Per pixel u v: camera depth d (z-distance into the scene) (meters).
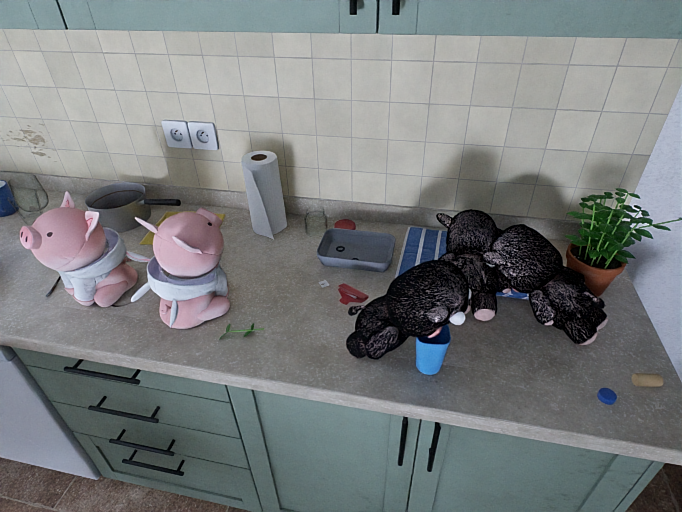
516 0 0.649
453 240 1.029
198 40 1.116
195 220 0.907
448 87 1.054
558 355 0.890
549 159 1.104
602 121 1.025
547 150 1.092
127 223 1.296
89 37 1.174
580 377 0.846
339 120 1.162
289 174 1.294
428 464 0.942
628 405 0.794
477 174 1.169
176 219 0.901
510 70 1.003
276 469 1.220
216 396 1.043
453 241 1.029
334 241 1.232
